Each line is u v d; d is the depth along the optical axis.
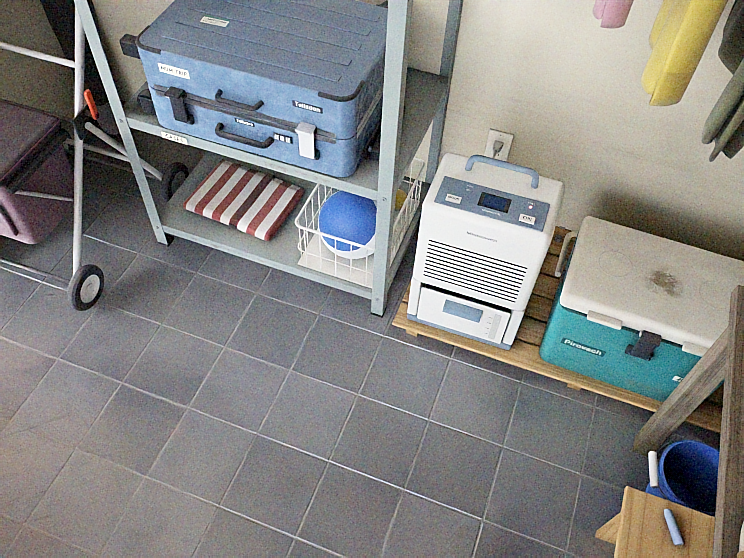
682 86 1.130
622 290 1.593
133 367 1.822
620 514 1.416
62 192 1.766
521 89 1.761
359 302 1.972
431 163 2.066
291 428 1.731
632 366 1.688
